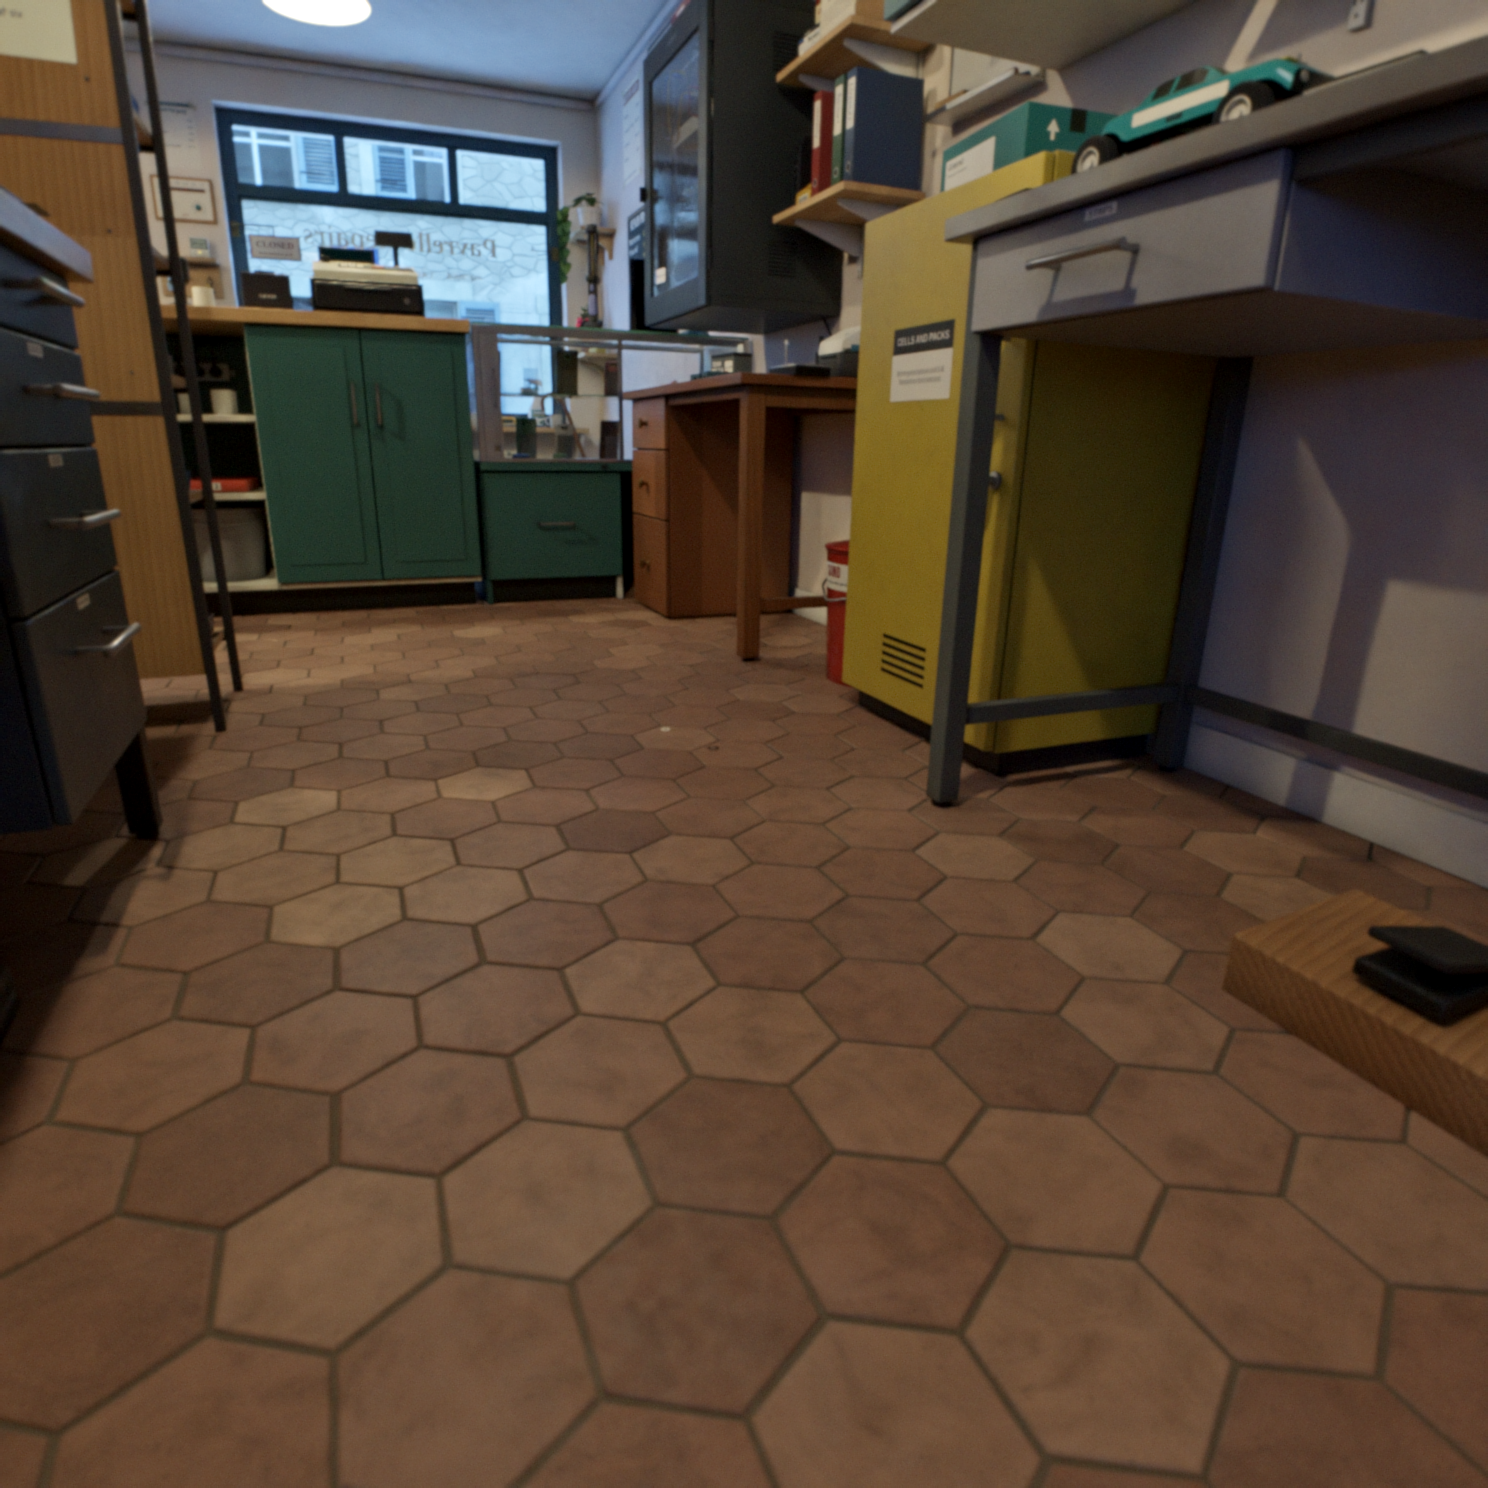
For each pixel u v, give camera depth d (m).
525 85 4.673
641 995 0.986
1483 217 0.952
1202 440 1.602
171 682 2.211
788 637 2.842
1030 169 1.358
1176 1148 0.778
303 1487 0.507
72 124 1.464
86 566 1.092
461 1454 0.528
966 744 1.744
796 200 2.505
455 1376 0.574
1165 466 1.588
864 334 1.843
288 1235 0.674
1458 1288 0.644
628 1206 0.710
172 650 1.759
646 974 1.025
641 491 3.173
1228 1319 0.620
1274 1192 0.732
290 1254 0.658
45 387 0.938
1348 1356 0.593
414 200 4.799
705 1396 0.566
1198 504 1.566
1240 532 1.579
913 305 1.676
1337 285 0.901
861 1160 0.761
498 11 3.848
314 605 3.126
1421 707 1.328
